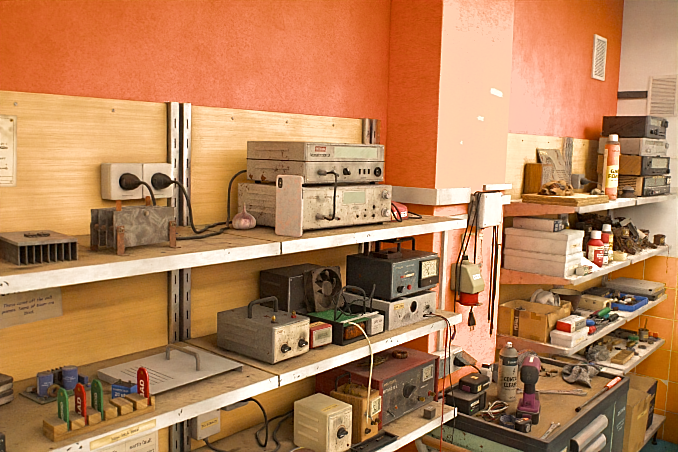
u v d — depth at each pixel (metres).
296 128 1.971
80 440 1.111
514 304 3.200
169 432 1.717
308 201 1.576
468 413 2.138
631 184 3.591
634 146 3.564
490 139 2.513
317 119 2.037
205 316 1.775
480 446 2.083
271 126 1.893
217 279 1.794
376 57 2.283
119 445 1.604
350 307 1.908
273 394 2.004
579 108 3.741
